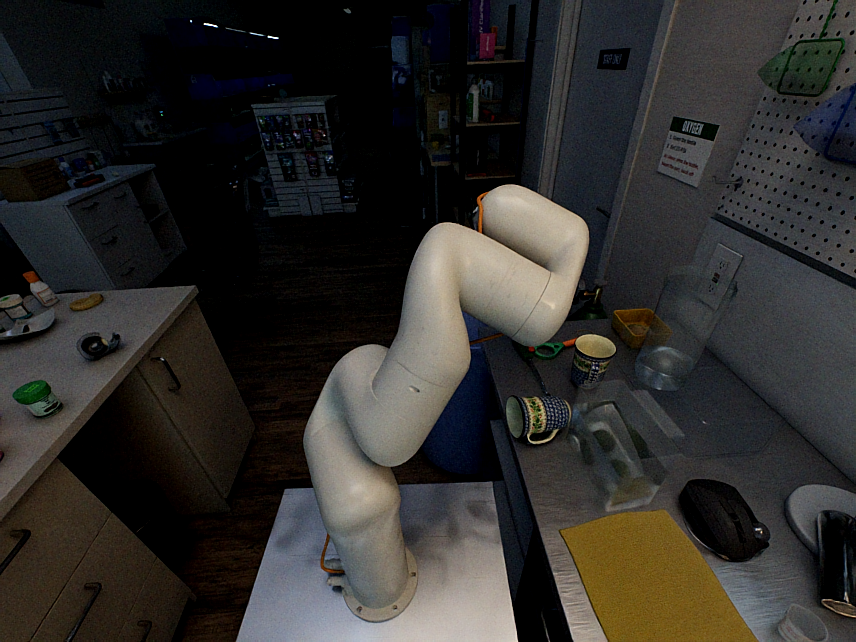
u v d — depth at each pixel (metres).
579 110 1.862
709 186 0.996
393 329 2.758
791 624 0.534
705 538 0.614
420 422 0.395
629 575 0.589
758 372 0.881
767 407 0.856
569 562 0.610
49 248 2.708
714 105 0.962
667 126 1.138
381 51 9.898
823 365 0.738
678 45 1.071
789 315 0.798
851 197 0.663
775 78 0.714
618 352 1.032
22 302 1.278
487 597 0.607
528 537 1.041
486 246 0.392
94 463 1.415
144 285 3.236
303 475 1.801
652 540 0.630
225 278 2.388
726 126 0.931
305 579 0.638
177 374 1.341
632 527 0.647
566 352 1.040
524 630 0.926
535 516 0.673
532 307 0.385
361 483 0.428
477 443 1.636
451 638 0.566
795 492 0.672
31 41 3.519
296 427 2.042
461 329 0.372
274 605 0.609
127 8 4.814
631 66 1.422
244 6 8.578
